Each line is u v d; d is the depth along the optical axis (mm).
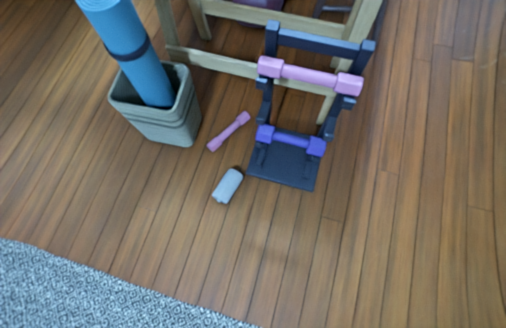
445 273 943
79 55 1311
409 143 1109
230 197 1029
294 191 1056
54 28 1372
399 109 1161
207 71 1256
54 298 950
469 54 1244
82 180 1097
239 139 1137
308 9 1363
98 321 921
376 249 977
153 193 1071
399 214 1015
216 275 964
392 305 915
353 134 1129
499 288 928
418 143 1107
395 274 947
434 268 949
